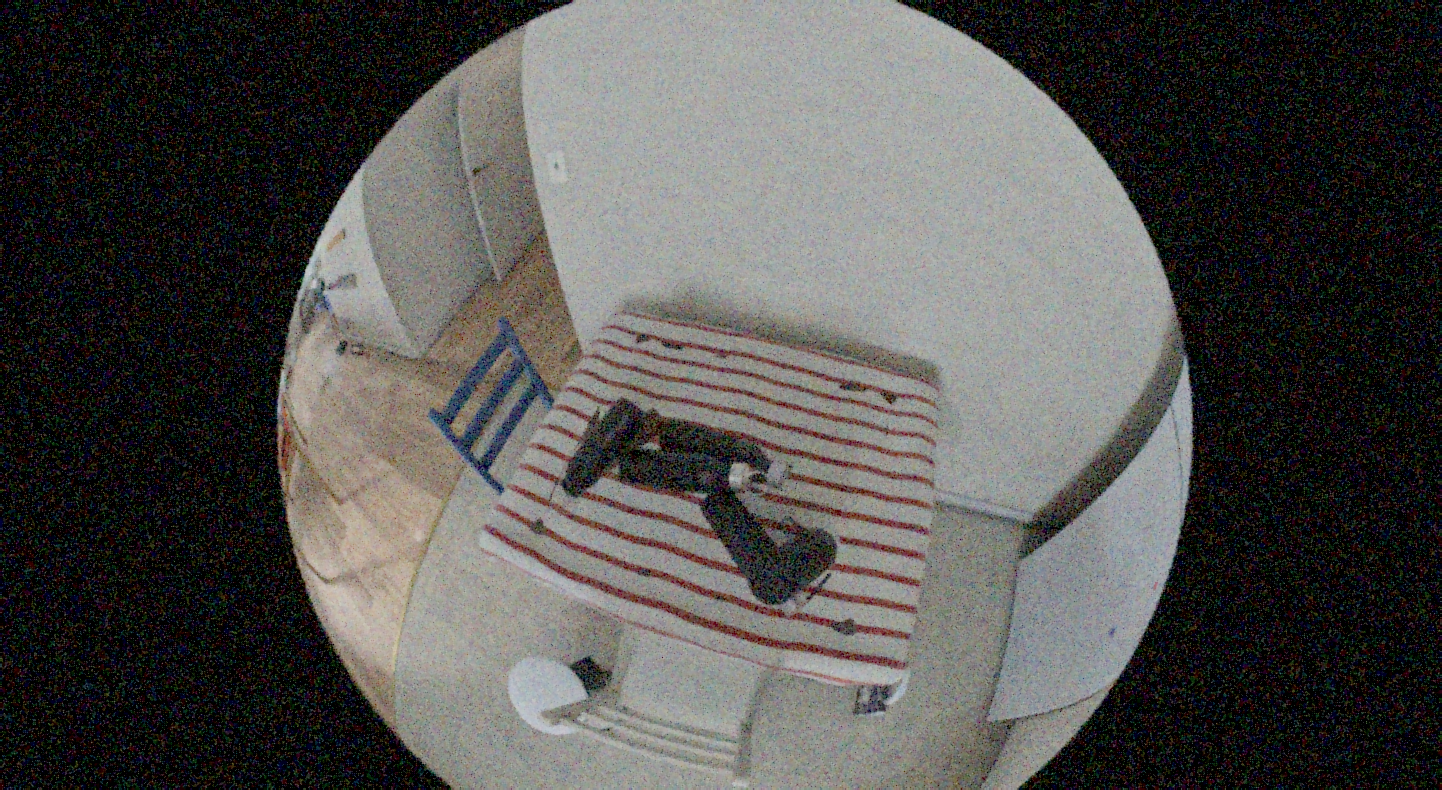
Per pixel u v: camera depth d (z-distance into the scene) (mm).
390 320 1960
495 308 2459
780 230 990
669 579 824
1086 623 776
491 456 1148
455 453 1844
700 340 1174
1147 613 365
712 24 518
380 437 1890
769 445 997
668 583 819
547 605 1469
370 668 1036
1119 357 798
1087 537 984
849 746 1160
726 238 1056
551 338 2266
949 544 1608
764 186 897
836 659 717
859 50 506
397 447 1854
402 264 1762
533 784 962
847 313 1138
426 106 988
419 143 1276
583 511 902
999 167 617
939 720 1173
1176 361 559
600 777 1058
